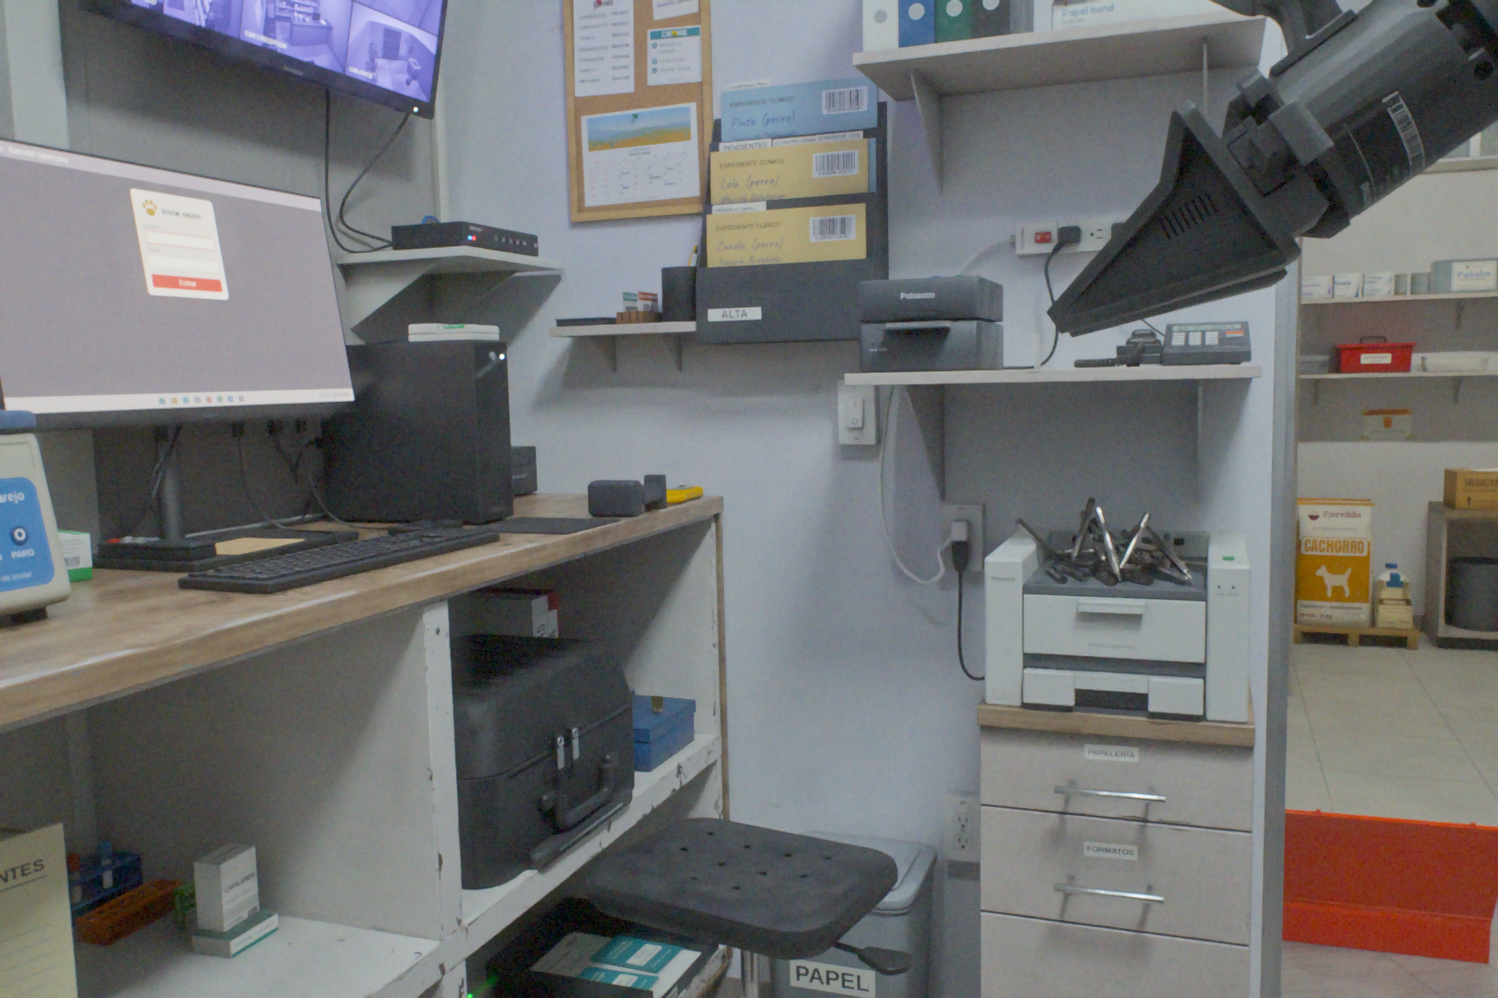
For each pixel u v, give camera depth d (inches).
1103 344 81.12
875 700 89.34
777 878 66.82
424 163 94.42
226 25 69.03
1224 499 79.50
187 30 66.71
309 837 61.40
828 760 91.14
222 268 67.30
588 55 91.54
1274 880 80.92
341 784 60.32
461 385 74.90
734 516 91.71
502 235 86.56
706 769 93.02
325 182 82.14
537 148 94.21
